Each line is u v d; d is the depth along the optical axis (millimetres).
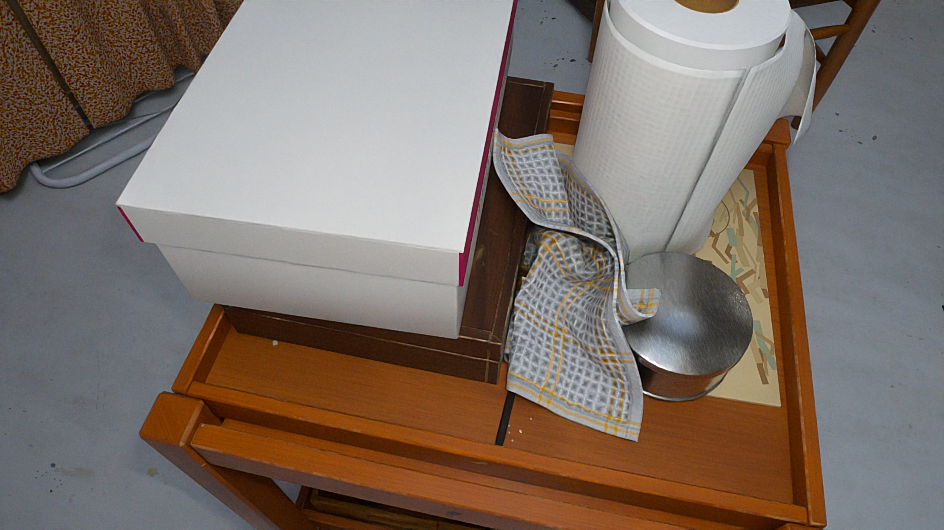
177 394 447
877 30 1648
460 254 335
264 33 437
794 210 1274
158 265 1166
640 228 486
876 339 1104
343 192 353
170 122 384
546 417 466
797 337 484
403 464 462
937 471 967
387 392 475
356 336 460
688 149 414
